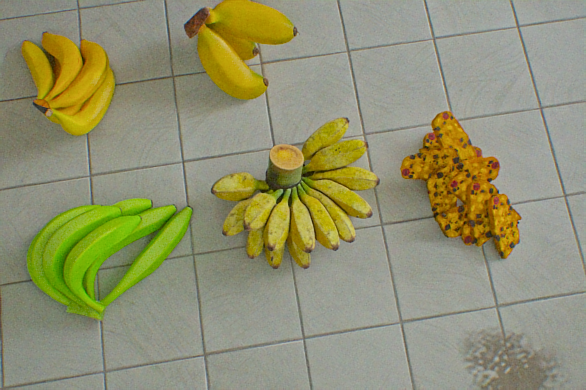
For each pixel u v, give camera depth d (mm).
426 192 1058
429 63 1121
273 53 1124
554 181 1065
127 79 1109
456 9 1150
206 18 992
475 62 1122
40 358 983
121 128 1085
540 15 1148
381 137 1083
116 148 1075
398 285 1017
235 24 1015
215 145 1078
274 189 1010
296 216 971
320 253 1029
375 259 1027
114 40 1129
